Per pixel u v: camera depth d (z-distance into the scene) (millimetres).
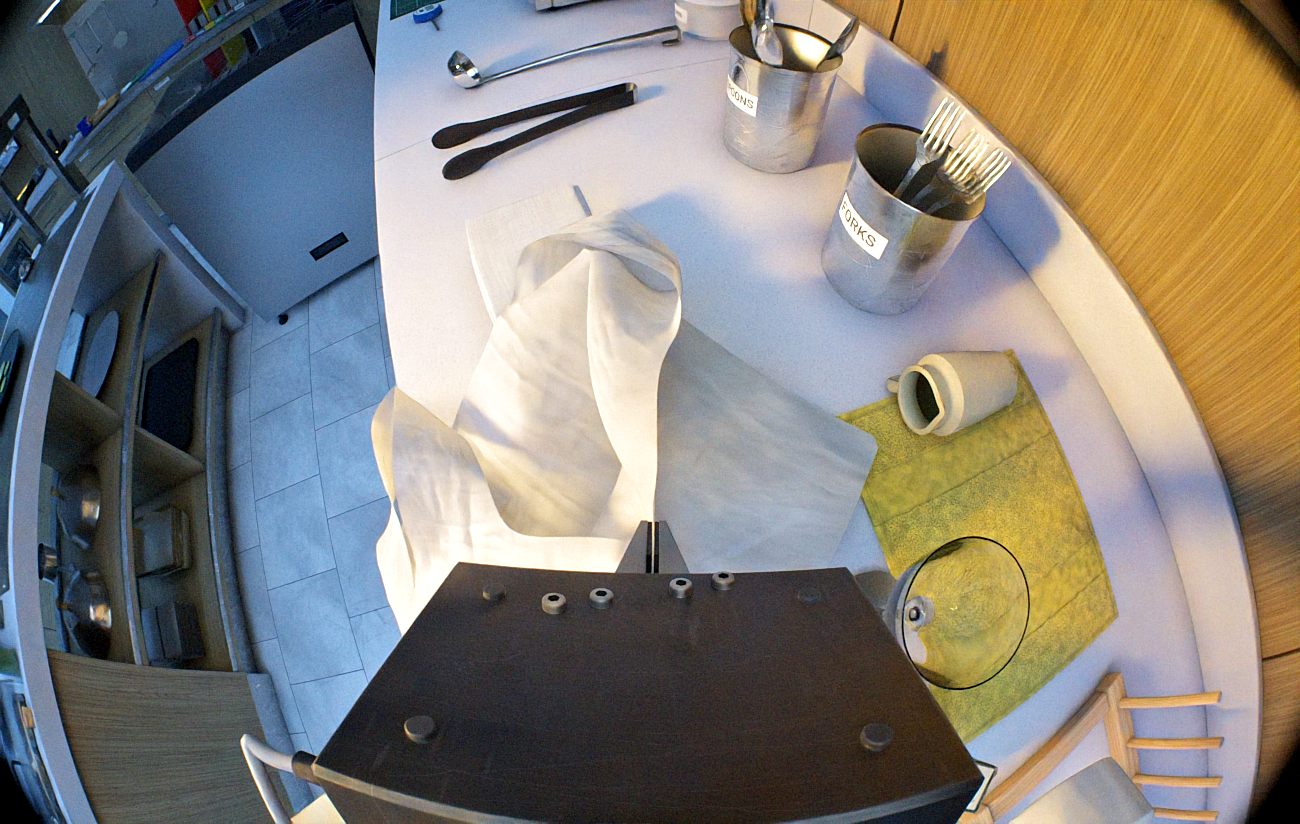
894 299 404
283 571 1184
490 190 510
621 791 62
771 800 59
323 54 923
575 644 103
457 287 453
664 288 446
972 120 436
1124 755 207
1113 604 293
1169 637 265
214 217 1058
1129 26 196
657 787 63
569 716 80
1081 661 279
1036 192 396
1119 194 304
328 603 1152
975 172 327
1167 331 296
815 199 494
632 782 64
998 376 335
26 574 309
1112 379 373
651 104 572
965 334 422
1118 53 226
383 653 1101
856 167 344
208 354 1359
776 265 455
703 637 106
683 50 639
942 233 323
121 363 918
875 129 358
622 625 111
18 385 437
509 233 406
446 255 472
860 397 397
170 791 416
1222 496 234
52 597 890
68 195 1222
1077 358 408
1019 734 261
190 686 692
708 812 57
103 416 757
